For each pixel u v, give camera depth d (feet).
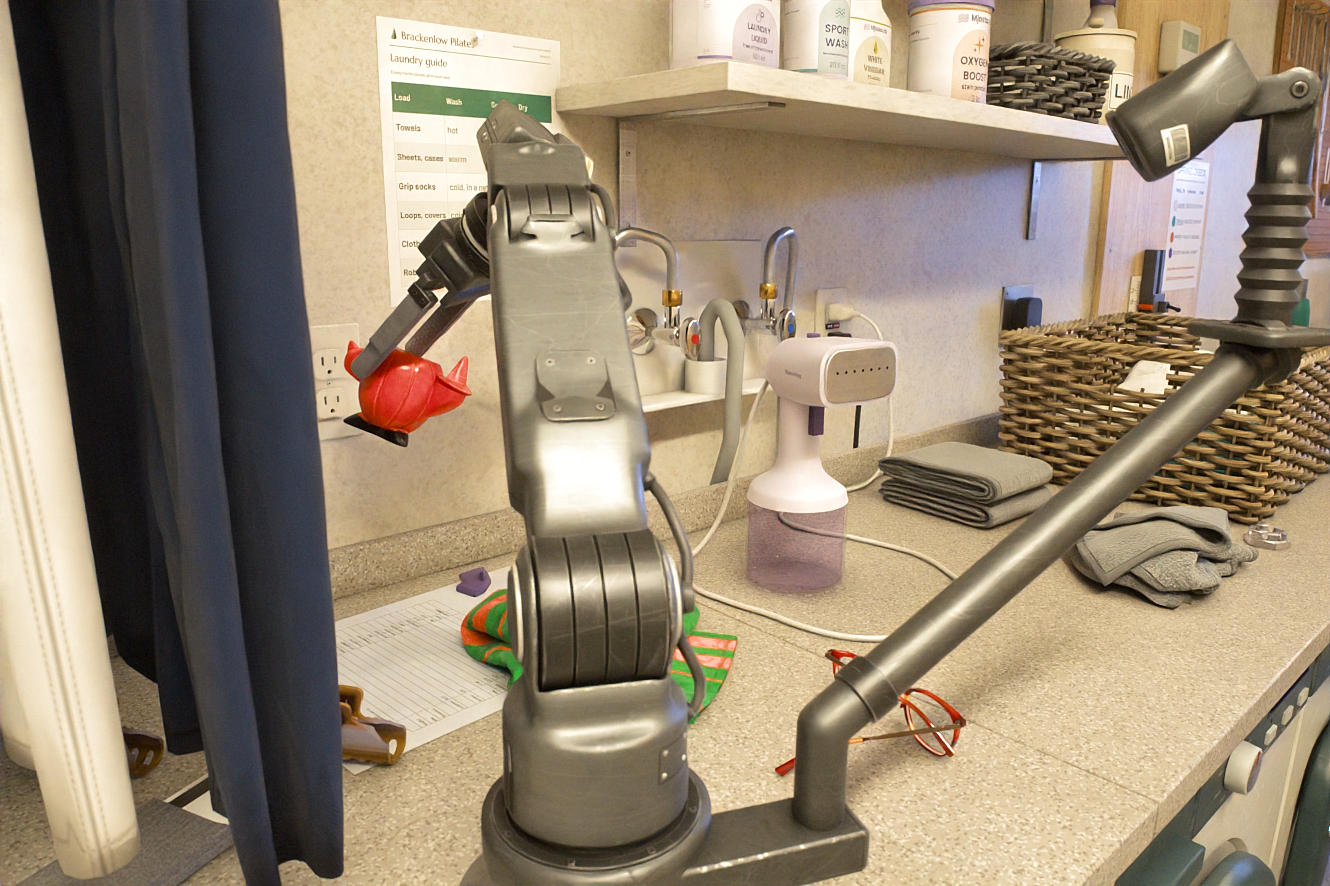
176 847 1.796
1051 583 3.310
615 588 1.336
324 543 1.427
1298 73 1.603
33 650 1.258
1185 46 6.525
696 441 4.221
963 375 5.650
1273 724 3.216
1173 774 2.157
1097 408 4.296
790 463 3.182
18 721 1.598
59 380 1.241
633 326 3.801
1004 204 5.628
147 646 2.091
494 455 3.517
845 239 4.672
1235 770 2.842
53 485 1.232
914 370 5.286
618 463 1.449
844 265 4.703
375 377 2.631
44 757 1.304
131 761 2.062
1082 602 3.146
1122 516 3.443
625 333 1.612
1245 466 3.888
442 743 2.282
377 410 2.640
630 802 1.369
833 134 4.261
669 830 1.449
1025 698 2.513
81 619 1.289
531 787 1.378
